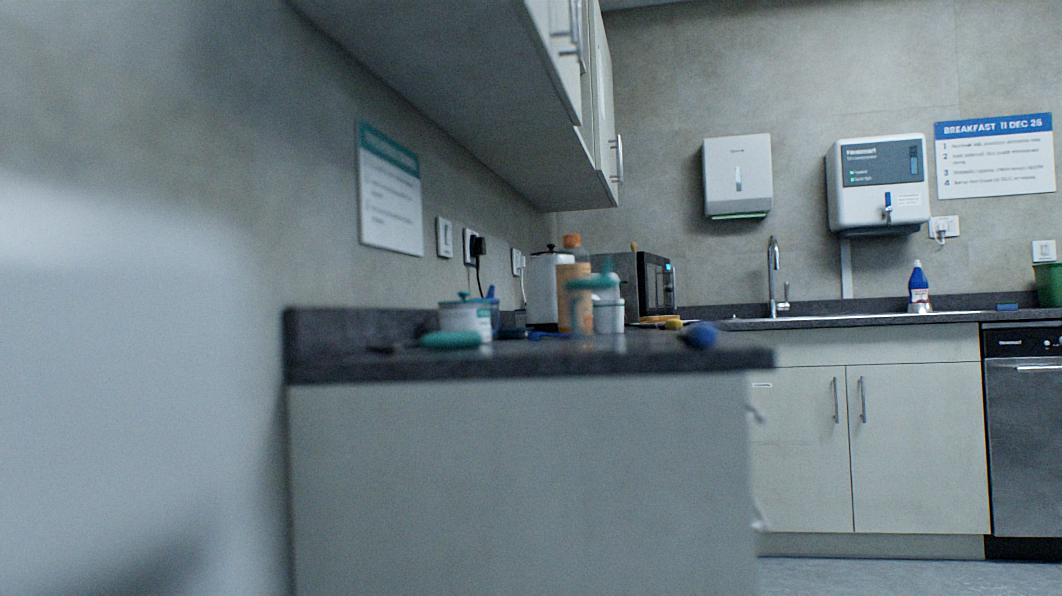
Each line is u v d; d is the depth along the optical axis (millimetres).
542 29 1155
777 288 3213
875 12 3154
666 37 3321
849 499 2598
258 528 225
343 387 919
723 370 831
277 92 949
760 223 3230
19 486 139
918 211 2913
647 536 845
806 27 3207
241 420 211
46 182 585
